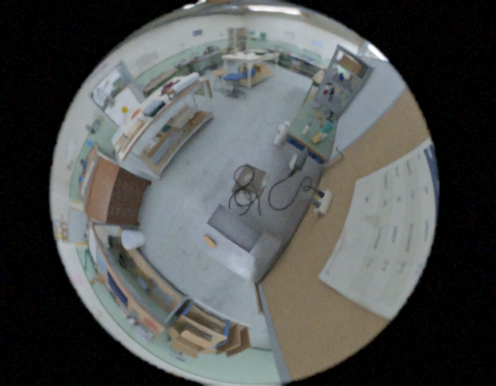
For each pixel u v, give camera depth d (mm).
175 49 1206
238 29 1492
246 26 1324
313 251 445
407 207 86
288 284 427
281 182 840
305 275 378
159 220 1589
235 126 1964
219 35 1512
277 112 2071
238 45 2451
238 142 1881
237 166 1783
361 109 459
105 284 456
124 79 772
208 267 1451
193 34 981
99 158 688
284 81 2466
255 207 800
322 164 970
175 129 1780
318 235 488
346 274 201
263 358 601
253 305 1301
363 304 78
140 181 1471
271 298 440
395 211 130
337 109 977
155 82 1550
